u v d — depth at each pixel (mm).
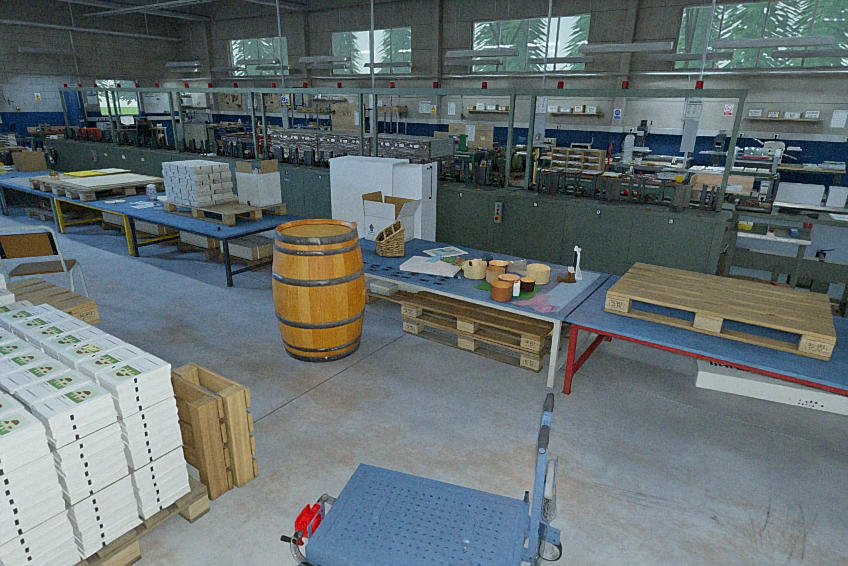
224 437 2473
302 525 2119
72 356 2188
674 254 4828
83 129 11490
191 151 9252
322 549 2020
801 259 4325
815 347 2814
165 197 6870
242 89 8152
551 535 2185
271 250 5991
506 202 5631
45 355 2237
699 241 4680
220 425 2444
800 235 4436
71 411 1861
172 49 19209
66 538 1941
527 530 2162
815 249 4985
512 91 5746
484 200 5780
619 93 5147
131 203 6559
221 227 5444
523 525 2151
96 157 10333
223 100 18756
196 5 17652
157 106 19168
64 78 16583
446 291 3765
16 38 15376
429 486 2361
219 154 8820
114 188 6845
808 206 5933
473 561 1985
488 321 3878
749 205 4886
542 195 5535
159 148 9964
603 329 3177
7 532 1764
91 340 2343
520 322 3919
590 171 7259
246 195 5858
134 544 2143
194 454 2679
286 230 3835
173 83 19496
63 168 11295
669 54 10221
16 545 1797
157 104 19153
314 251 3529
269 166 5784
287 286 3619
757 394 3440
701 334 3101
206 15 18005
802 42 7360
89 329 2443
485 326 4145
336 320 3709
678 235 4764
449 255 4562
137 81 18426
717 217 4637
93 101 17393
